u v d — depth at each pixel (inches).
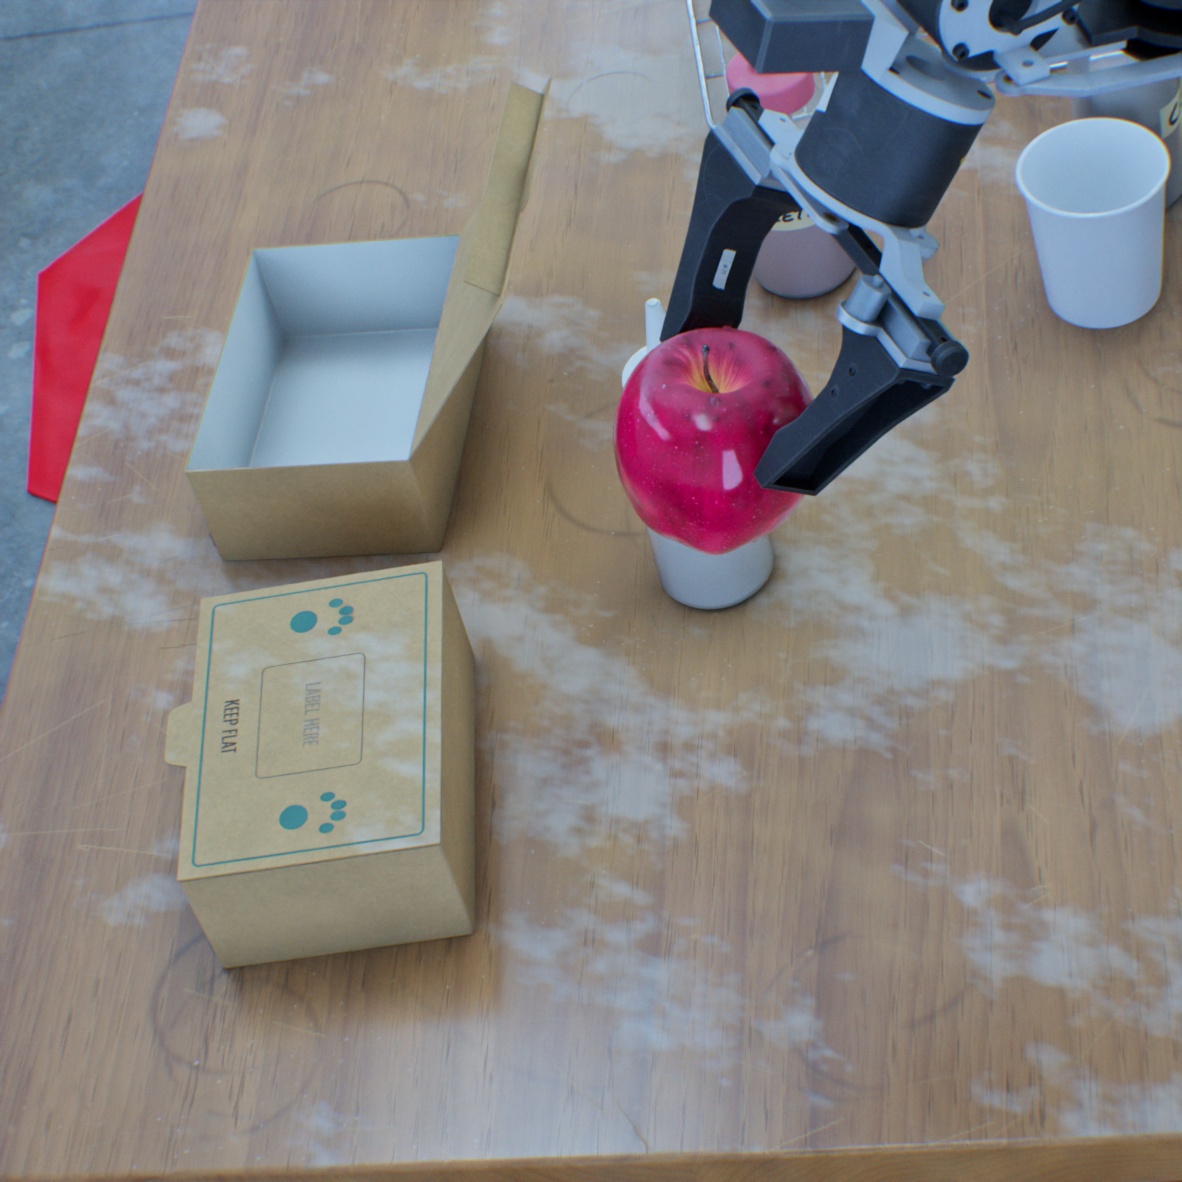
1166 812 49.73
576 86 67.09
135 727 55.88
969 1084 46.81
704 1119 47.35
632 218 63.41
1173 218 60.03
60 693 56.90
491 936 50.77
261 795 50.38
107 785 54.98
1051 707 51.81
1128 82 38.65
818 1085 47.37
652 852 51.35
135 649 57.33
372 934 50.76
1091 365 57.53
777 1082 47.56
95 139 130.27
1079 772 50.70
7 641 109.17
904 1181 46.96
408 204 65.29
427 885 49.76
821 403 40.46
